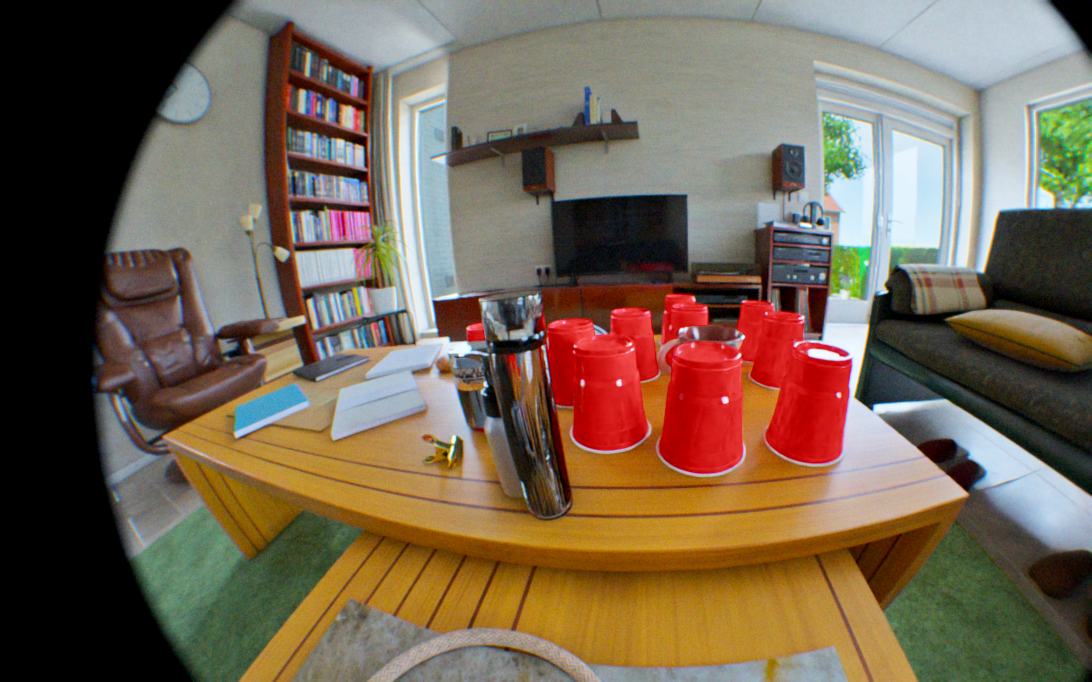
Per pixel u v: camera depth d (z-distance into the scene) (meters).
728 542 0.196
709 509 0.228
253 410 0.331
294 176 1.115
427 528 0.198
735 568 0.211
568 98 1.807
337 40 0.977
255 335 0.835
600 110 1.662
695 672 0.136
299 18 0.653
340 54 1.068
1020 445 0.374
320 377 0.504
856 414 0.350
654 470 0.279
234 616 0.223
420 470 0.267
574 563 0.201
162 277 0.469
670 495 0.247
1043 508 0.415
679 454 0.274
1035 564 0.290
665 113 1.842
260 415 0.317
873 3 0.993
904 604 0.358
